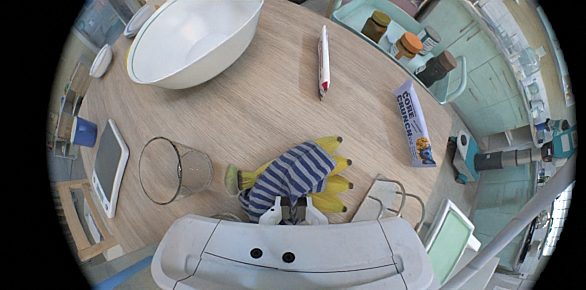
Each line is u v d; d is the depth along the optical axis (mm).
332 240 96
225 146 225
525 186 484
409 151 269
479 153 996
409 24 434
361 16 440
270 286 62
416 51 324
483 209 932
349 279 68
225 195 212
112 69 192
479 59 659
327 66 226
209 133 224
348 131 257
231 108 236
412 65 429
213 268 64
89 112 150
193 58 234
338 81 271
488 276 156
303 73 264
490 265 183
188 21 210
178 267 52
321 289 63
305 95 257
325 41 235
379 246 89
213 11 224
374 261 79
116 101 189
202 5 203
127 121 193
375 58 296
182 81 152
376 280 66
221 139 226
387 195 244
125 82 201
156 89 218
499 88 646
